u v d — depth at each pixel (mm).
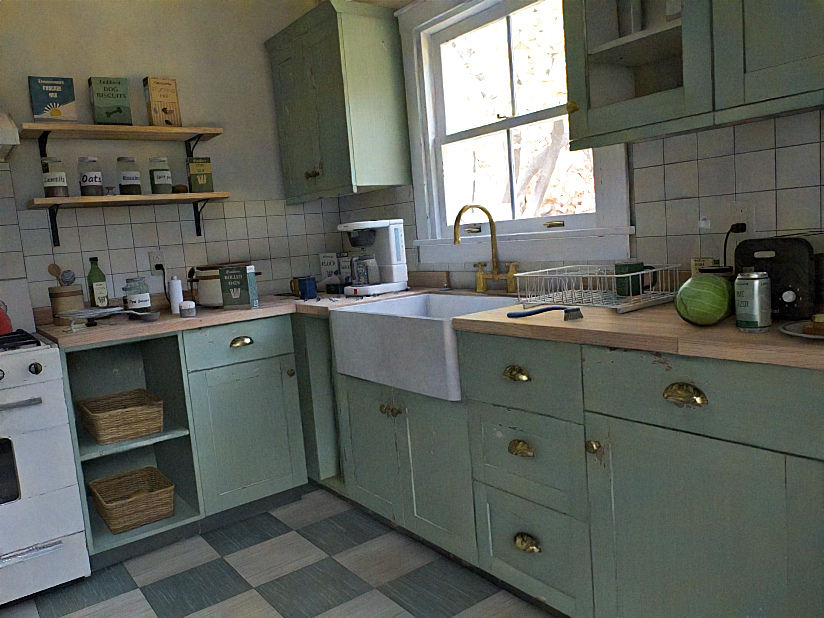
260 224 3350
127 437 2490
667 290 2053
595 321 1659
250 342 2677
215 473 2636
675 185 2000
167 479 2671
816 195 1690
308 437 2920
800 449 1215
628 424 1519
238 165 3272
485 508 1984
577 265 2189
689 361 1372
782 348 1200
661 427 1451
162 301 3060
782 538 1273
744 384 1284
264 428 2764
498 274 2567
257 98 3316
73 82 2815
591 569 1674
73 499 2285
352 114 2856
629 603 1599
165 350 2686
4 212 2680
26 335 2444
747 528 1328
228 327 2640
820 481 1195
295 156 3283
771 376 1240
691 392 1362
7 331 2477
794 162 1721
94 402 2718
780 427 1239
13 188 2701
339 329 2505
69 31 2797
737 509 1340
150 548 2582
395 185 3067
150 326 2441
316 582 2245
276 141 3388
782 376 1223
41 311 2763
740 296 1344
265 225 3367
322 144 3052
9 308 2643
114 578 2390
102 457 2936
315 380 2841
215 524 2738
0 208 2671
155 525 2541
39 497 2221
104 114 2760
